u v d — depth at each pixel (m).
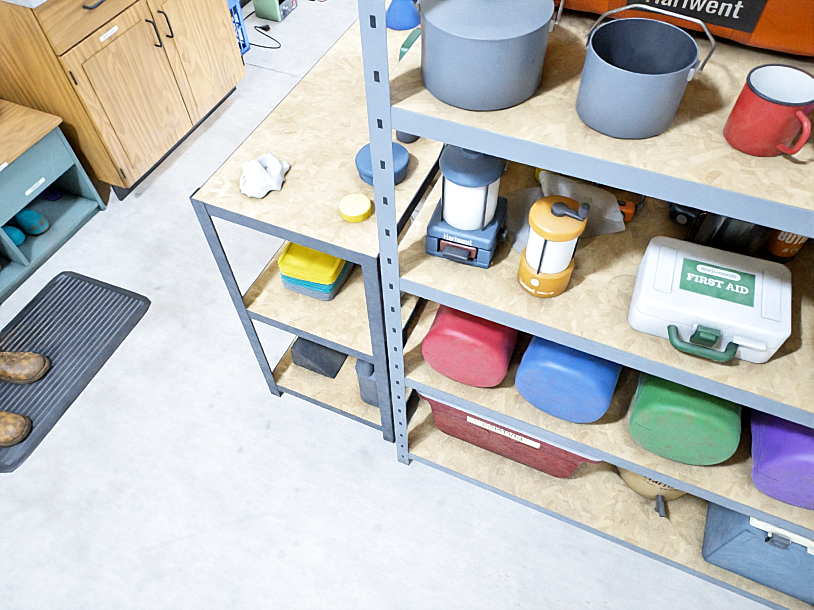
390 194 0.988
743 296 1.009
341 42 1.715
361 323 1.620
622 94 0.751
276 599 1.678
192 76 2.669
